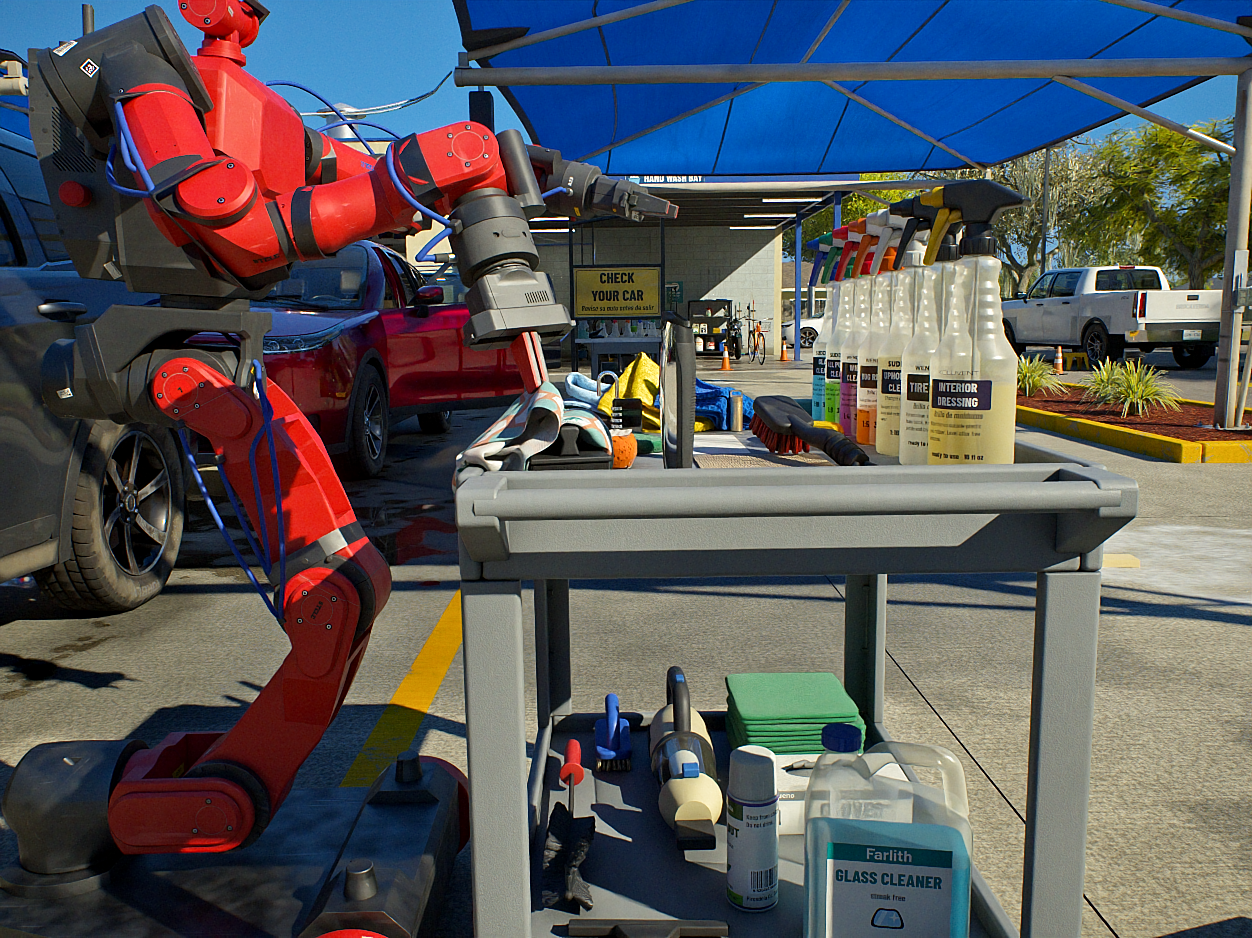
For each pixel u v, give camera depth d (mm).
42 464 2971
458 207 1067
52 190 1305
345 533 1443
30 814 1454
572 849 1359
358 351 6155
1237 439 7062
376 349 6536
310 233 1039
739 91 11311
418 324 7051
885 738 1728
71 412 1409
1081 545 940
